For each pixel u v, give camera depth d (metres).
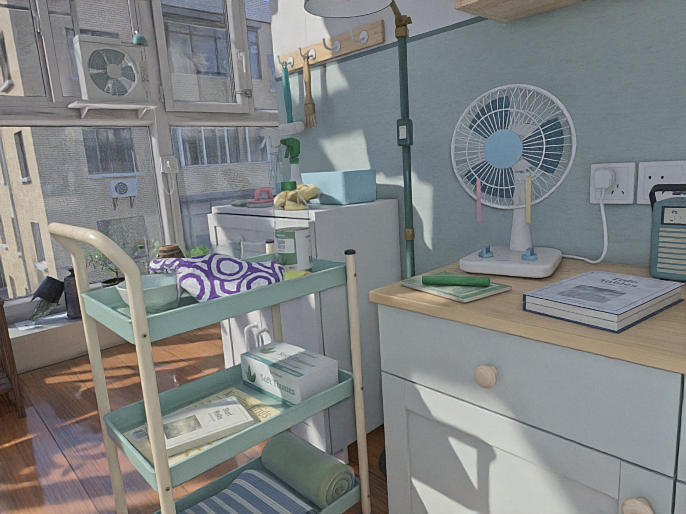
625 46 0.933
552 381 0.691
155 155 2.835
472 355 0.787
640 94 0.929
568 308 0.690
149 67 2.748
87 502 1.301
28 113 2.375
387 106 1.398
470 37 1.168
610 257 1.021
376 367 1.433
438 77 1.254
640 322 0.669
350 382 1.017
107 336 2.460
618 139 0.970
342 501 1.036
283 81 1.648
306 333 1.297
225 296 0.791
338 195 1.345
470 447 0.832
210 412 0.947
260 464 1.202
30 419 1.780
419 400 0.895
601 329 0.651
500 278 0.951
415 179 1.369
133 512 1.251
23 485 1.393
